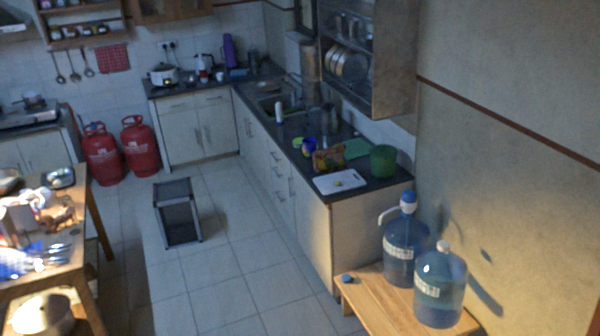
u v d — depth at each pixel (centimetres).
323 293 318.7
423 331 249.5
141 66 471.1
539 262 200.3
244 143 464.6
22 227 256.8
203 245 372.0
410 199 253.8
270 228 385.9
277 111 353.3
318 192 271.9
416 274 243.6
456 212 249.5
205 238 379.7
